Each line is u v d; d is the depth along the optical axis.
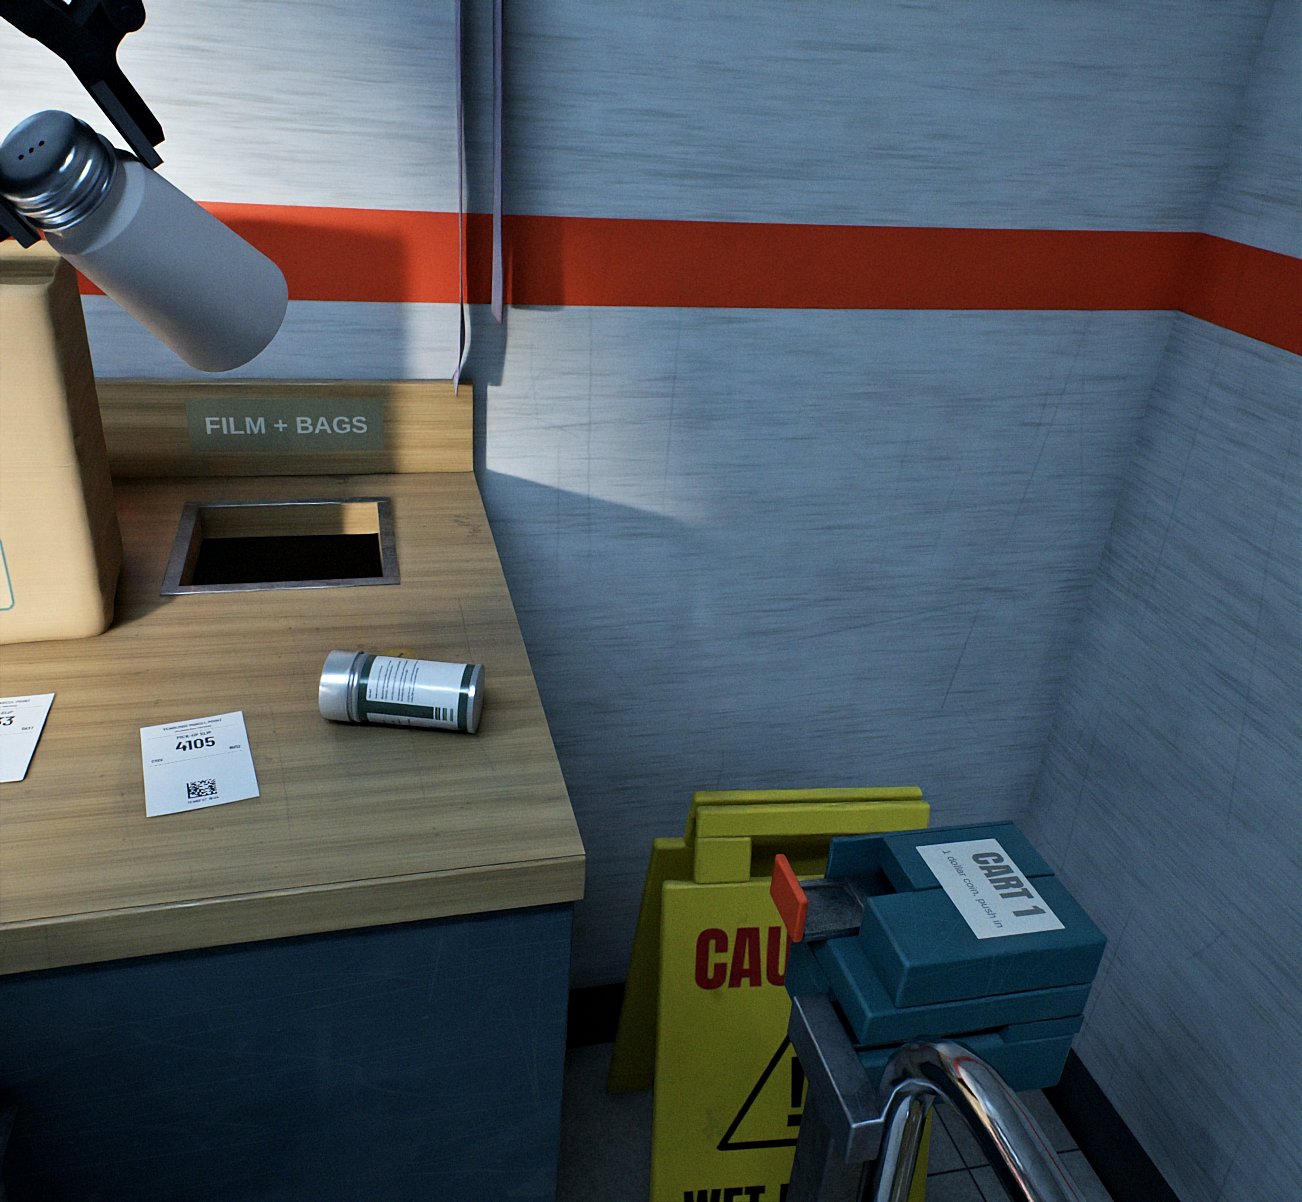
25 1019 0.575
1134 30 1.064
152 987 0.586
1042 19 1.039
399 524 0.969
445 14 0.920
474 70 0.944
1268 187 1.097
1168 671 1.253
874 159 1.060
